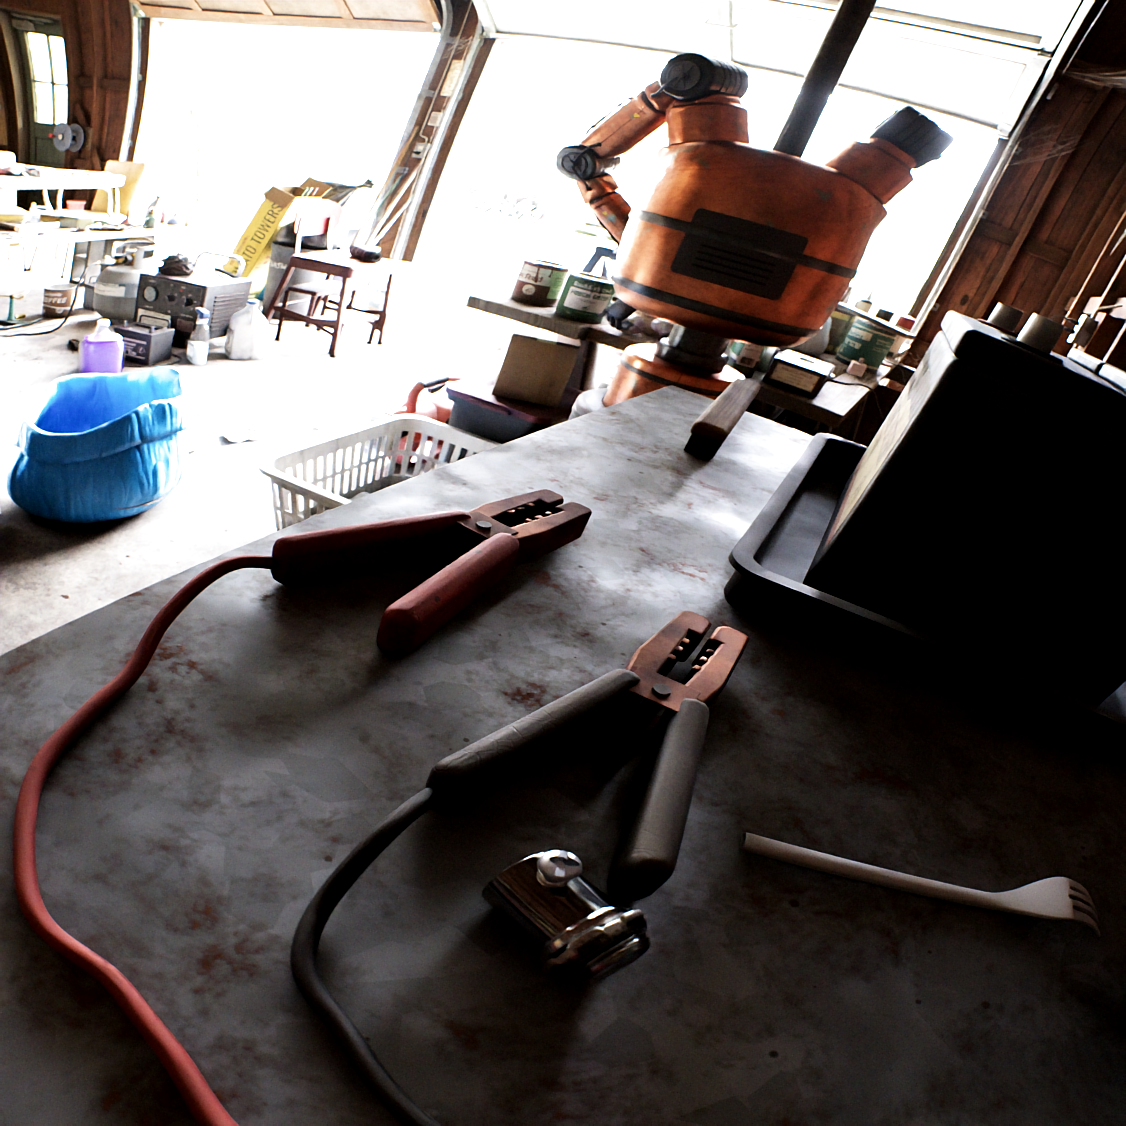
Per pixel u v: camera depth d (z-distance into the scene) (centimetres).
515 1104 13.1
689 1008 16.5
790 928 19.6
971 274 317.4
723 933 19.0
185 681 22.5
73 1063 11.2
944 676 31.9
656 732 24.6
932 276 319.6
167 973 13.9
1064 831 25.7
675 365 126.0
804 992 17.5
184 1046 12.4
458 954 16.7
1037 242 289.5
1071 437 27.9
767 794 24.5
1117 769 30.4
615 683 24.2
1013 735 31.0
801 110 94.3
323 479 182.6
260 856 17.8
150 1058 11.8
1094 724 30.0
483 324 416.6
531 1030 15.1
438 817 20.6
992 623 33.8
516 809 21.6
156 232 322.3
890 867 22.5
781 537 42.3
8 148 518.7
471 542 31.9
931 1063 15.6
